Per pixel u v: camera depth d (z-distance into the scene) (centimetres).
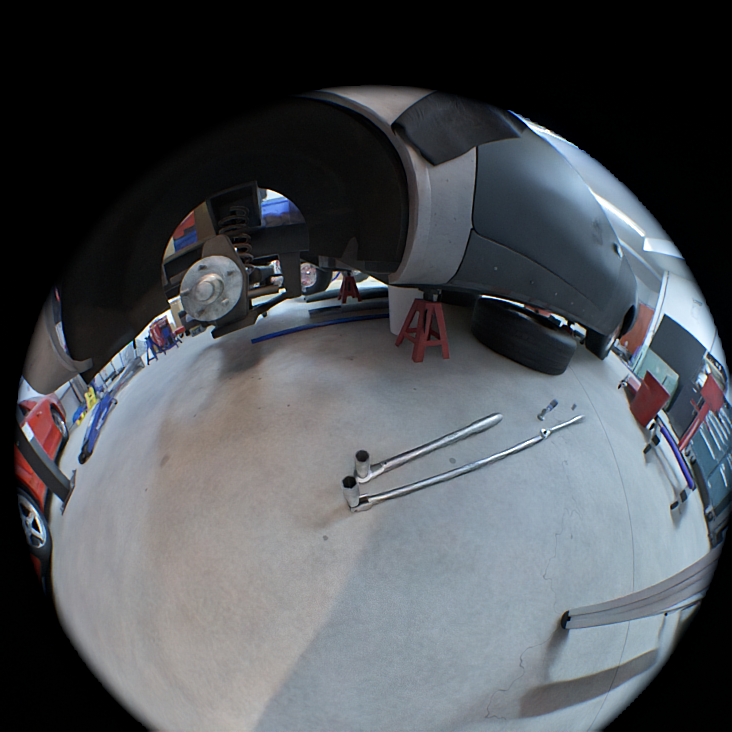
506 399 66.4
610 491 40.0
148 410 68.2
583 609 18.1
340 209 37.1
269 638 24.2
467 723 11.4
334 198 33.1
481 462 46.7
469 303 155.3
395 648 24.7
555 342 66.7
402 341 90.3
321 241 45.7
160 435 55.8
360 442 53.0
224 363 88.3
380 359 80.8
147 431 57.7
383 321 114.3
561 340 65.4
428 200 18.4
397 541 37.6
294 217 79.7
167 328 116.7
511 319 73.4
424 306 66.9
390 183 20.0
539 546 34.3
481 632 25.0
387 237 34.4
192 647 17.9
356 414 59.6
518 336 75.6
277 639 24.3
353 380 70.8
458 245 29.0
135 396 82.4
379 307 132.0
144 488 40.6
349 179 25.1
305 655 23.0
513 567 32.4
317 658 22.9
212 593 27.6
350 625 27.5
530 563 32.2
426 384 69.7
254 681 17.2
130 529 30.9
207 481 44.5
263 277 56.7
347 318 110.7
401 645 25.0
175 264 29.6
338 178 25.9
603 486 41.6
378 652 24.2
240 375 77.7
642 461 46.6
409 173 13.5
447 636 25.5
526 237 26.5
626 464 46.3
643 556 21.8
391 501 43.0
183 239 54.6
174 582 26.5
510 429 56.7
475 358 85.7
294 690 17.7
